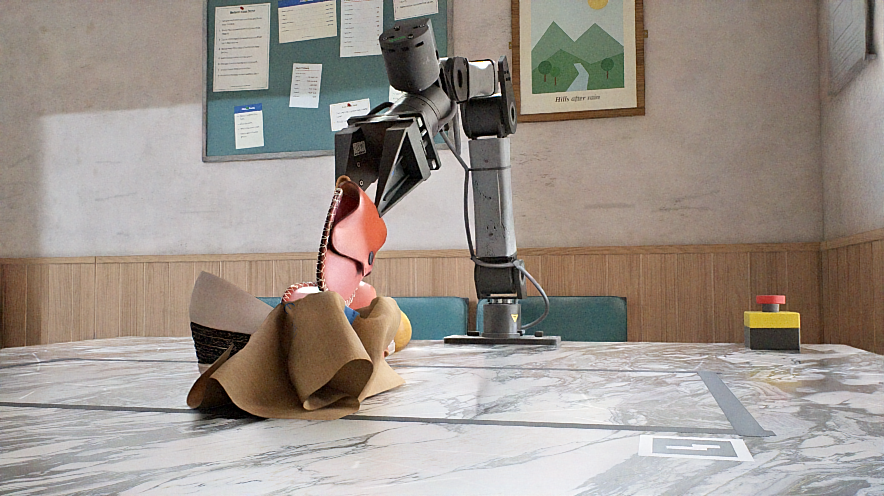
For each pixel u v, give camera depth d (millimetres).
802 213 2174
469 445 462
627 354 1059
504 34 2412
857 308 1804
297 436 494
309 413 568
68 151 2806
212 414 582
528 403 625
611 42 2317
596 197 2321
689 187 2254
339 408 594
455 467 406
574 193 2338
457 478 383
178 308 2656
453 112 921
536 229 2363
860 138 1786
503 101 1189
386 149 815
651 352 1088
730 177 2227
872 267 1687
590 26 2335
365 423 539
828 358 982
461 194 2427
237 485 373
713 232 2232
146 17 2745
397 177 837
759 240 2200
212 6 2665
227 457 434
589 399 645
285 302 663
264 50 2607
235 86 2630
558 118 2339
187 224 2670
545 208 2358
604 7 2327
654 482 373
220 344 846
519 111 2370
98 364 973
